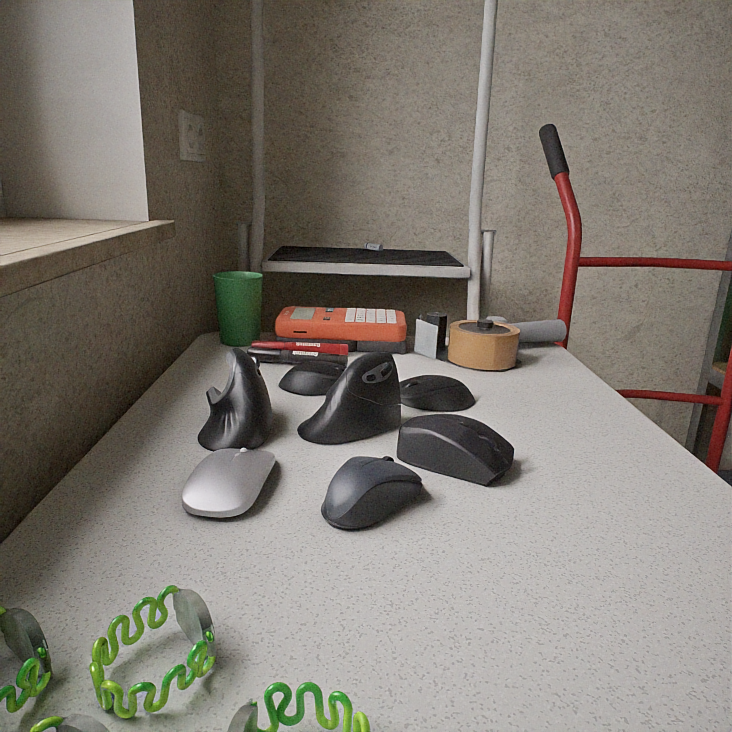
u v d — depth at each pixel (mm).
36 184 849
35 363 564
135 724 294
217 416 600
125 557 419
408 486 489
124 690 313
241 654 338
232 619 364
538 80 1273
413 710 307
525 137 1307
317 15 1231
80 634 349
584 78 1273
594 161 1324
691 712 311
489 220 1360
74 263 572
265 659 335
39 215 862
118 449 578
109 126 827
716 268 1106
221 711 302
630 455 603
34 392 564
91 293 682
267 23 1235
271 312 1418
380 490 468
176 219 1004
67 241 607
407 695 315
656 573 421
